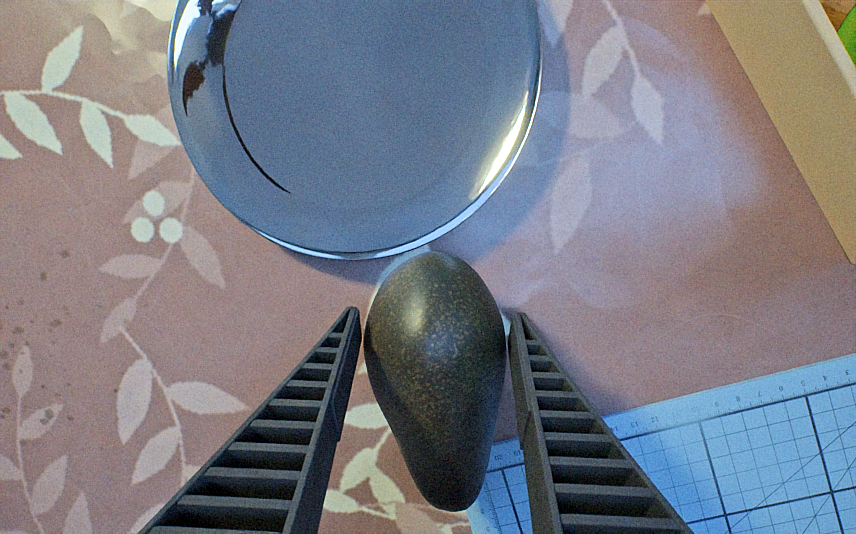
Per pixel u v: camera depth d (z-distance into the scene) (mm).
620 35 214
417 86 222
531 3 202
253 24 226
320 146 230
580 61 217
